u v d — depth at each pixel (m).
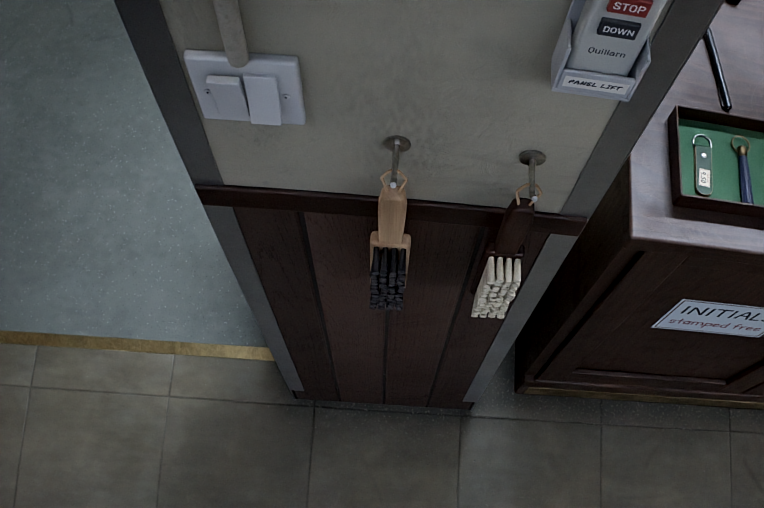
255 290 1.016
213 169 0.693
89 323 1.655
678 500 1.808
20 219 1.676
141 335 1.672
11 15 1.783
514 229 0.735
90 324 1.655
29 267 1.656
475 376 1.450
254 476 1.651
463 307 1.075
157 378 1.658
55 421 1.595
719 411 1.877
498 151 0.665
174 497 1.609
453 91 0.577
